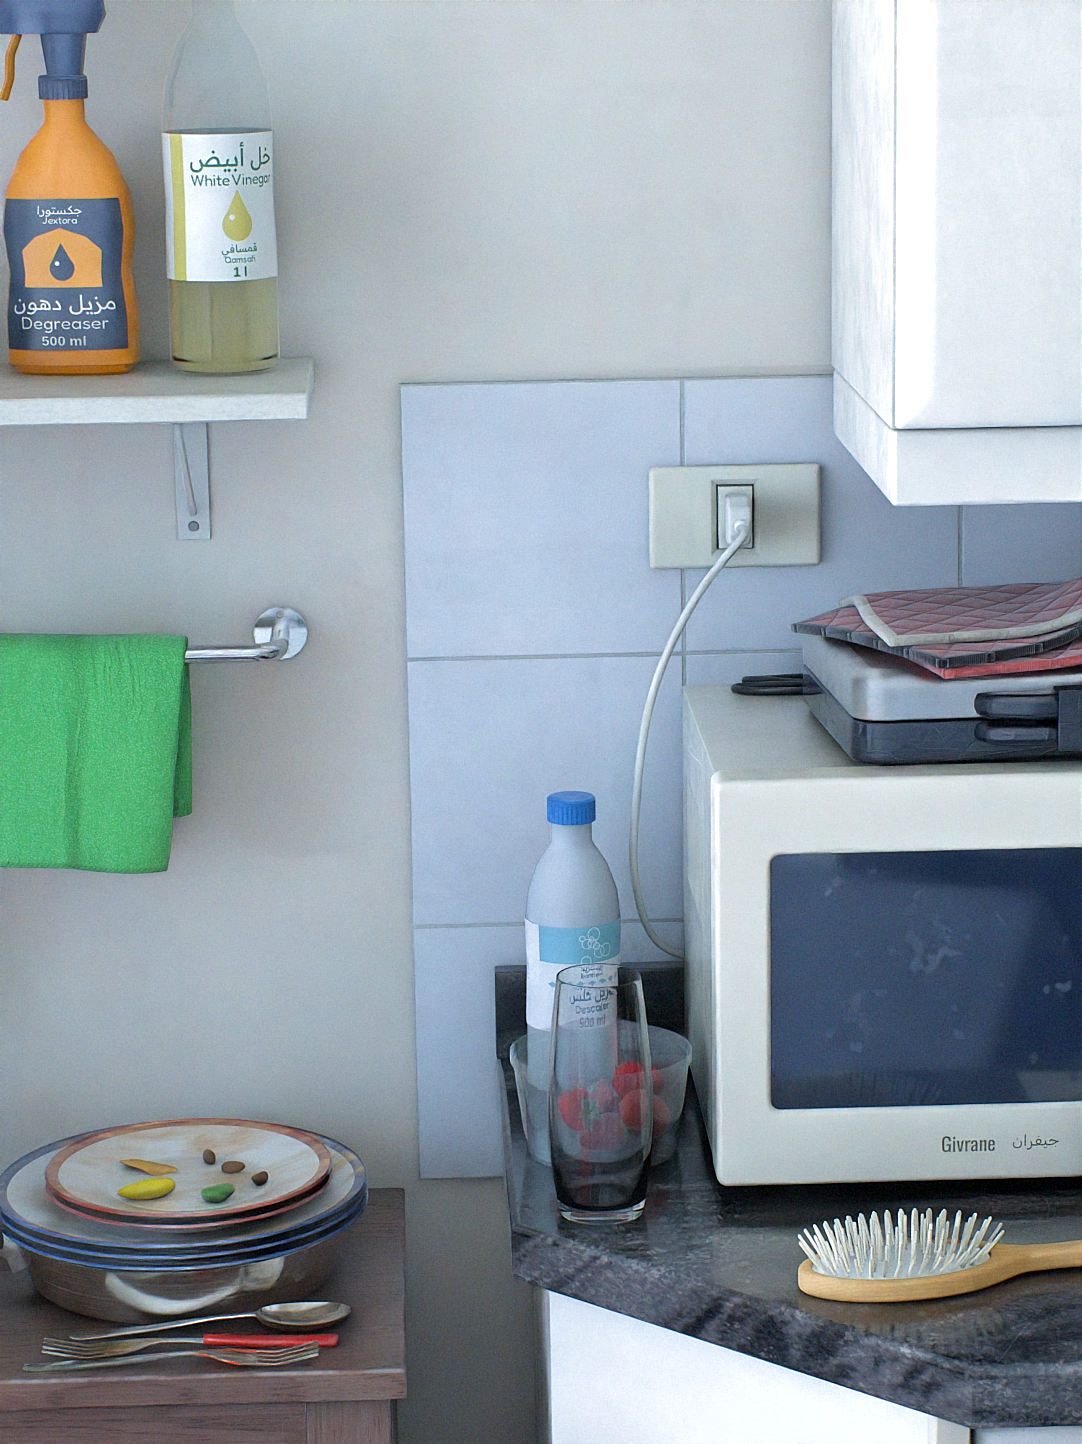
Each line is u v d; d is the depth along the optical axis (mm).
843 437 2568
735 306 2628
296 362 2594
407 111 2589
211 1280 2462
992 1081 2404
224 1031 2731
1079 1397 2139
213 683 2673
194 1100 2742
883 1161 2397
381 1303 2515
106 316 2525
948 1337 2180
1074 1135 2398
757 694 2602
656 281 2622
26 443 2630
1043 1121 2395
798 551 2651
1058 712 2346
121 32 2570
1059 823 2351
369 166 2596
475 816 2694
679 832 2703
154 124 2584
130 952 2715
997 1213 2382
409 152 2595
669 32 2584
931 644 2379
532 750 2685
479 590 2658
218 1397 2402
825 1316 2215
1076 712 2347
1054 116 2251
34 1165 2611
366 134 2591
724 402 2635
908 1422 2218
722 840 2345
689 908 2621
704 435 2639
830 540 2659
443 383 2625
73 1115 2741
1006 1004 2393
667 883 2711
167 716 2581
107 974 2718
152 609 2660
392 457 2642
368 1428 2423
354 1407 2420
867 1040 2395
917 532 2661
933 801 2345
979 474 2319
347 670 2675
